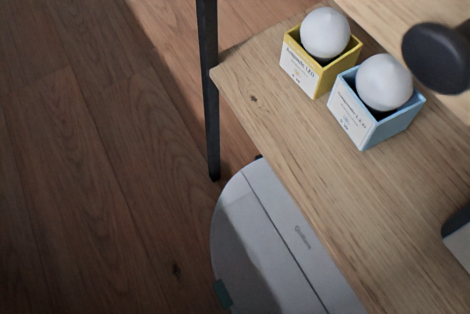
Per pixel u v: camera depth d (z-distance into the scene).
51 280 0.791
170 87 1.056
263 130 0.510
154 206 0.870
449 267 0.408
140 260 0.806
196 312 0.747
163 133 0.975
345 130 0.503
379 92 0.432
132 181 0.906
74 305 0.763
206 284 0.775
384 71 0.431
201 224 0.842
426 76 0.152
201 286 0.773
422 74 0.153
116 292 0.773
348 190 0.459
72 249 0.824
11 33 1.200
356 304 0.681
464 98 0.177
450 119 0.508
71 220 0.860
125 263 0.804
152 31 1.180
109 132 0.984
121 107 1.026
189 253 0.809
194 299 0.760
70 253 0.820
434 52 0.144
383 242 0.425
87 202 0.881
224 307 0.685
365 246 0.423
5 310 0.763
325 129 0.507
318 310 0.675
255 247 0.739
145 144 0.960
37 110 1.032
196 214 0.855
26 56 1.143
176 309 0.752
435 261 0.412
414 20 0.185
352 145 0.493
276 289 0.697
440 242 0.422
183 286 0.774
